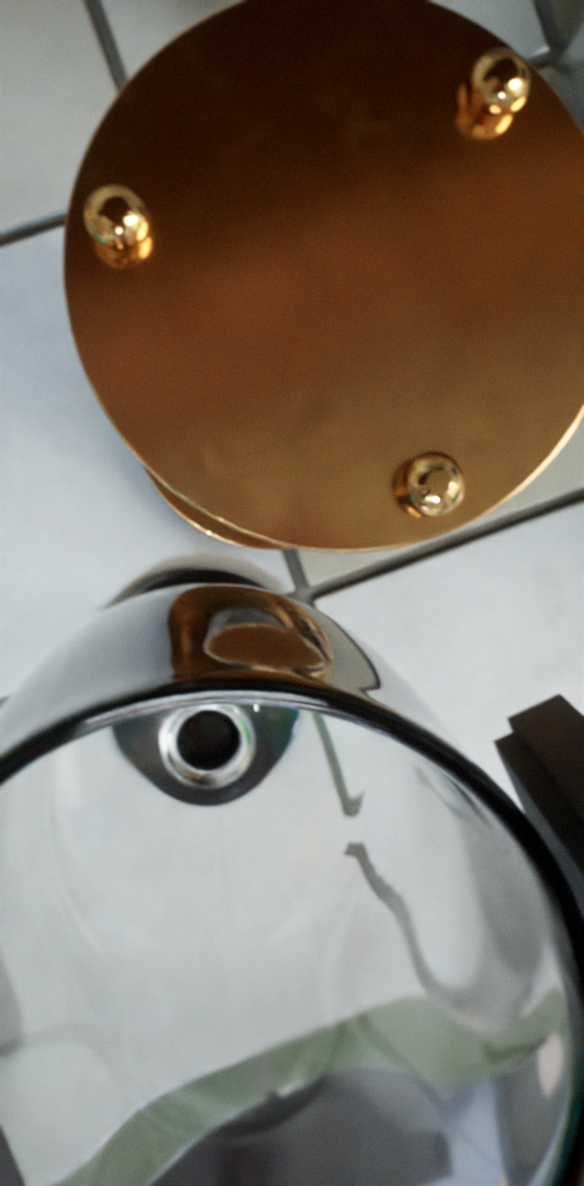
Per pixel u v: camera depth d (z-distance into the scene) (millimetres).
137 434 142
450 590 295
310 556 292
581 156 146
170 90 141
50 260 283
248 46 142
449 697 296
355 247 144
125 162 141
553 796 81
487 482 147
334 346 144
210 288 142
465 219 145
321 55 143
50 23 281
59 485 285
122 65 284
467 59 145
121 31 283
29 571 285
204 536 289
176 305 142
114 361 142
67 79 282
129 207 134
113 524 287
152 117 141
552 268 146
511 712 298
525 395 147
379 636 294
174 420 142
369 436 145
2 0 280
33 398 284
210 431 143
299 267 143
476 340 146
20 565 285
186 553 288
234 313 143
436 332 145
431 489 138
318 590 294
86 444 285
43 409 284
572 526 298
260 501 144
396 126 144
